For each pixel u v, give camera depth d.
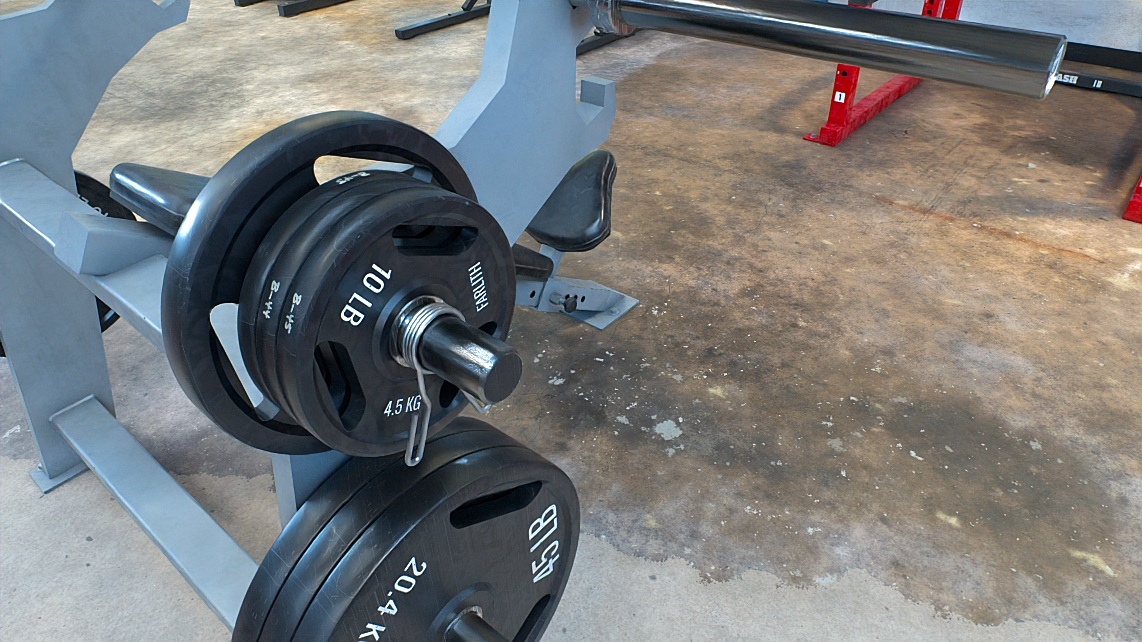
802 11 0.666
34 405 1.668
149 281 1.075
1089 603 1.413
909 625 1.391
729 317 2.219
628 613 1.433
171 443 1.856
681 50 4.480
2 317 1.555
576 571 1.515
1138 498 1.613
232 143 3.493
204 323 0.576
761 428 1.833
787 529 1.582
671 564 1.521
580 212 1.935
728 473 1.717
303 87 4.143
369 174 0.625
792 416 1.864
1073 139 3.219
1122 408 1.845
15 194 1.340
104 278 1.086
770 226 2.665
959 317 2.181
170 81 4.330
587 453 1.784
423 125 3.596
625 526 1.603
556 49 0.848
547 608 1.049
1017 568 1.482
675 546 1.556
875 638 1.372
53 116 1.496
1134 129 3.291
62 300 1.635
